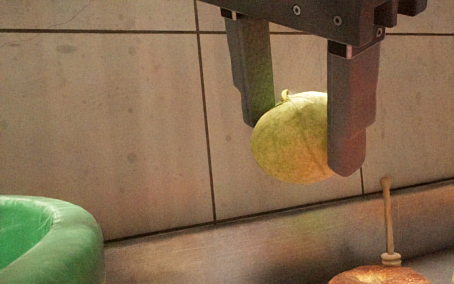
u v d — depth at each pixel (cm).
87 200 42.1
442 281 46.4
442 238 57.2
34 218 19.5
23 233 20.5
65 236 11.7
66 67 41.7
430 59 61.3
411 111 59.6
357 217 51.6
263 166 25.3
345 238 50.8
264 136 24.6
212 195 47.4
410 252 54.8
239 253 45.3
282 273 47.3
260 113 27.6
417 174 59.7
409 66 59.6
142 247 41.2
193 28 47.0
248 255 45.7
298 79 52.3
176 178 45.8
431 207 56.5
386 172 57.5
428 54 61.1
